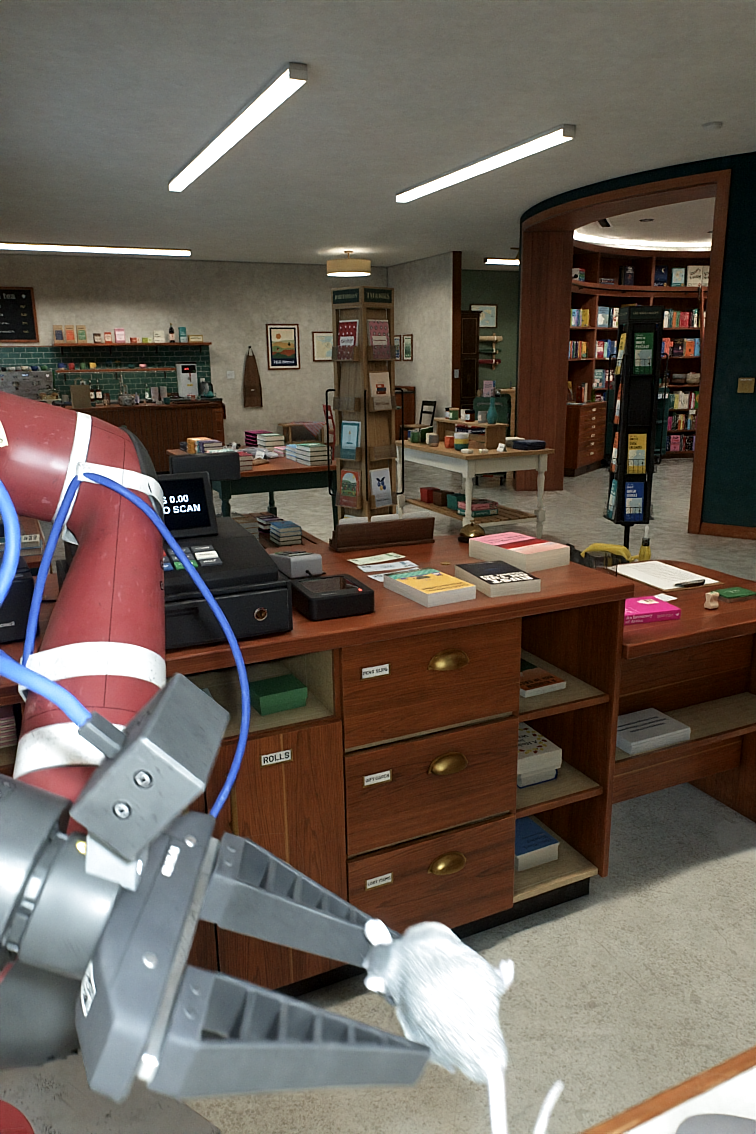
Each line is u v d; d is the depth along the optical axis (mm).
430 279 11956
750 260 6085
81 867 348
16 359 11183
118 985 309
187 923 371
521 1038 1796
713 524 6647
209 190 6991
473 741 1888
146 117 4859
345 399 3961
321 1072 334
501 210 8173
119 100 4533
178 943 341
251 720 1726
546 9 3420
